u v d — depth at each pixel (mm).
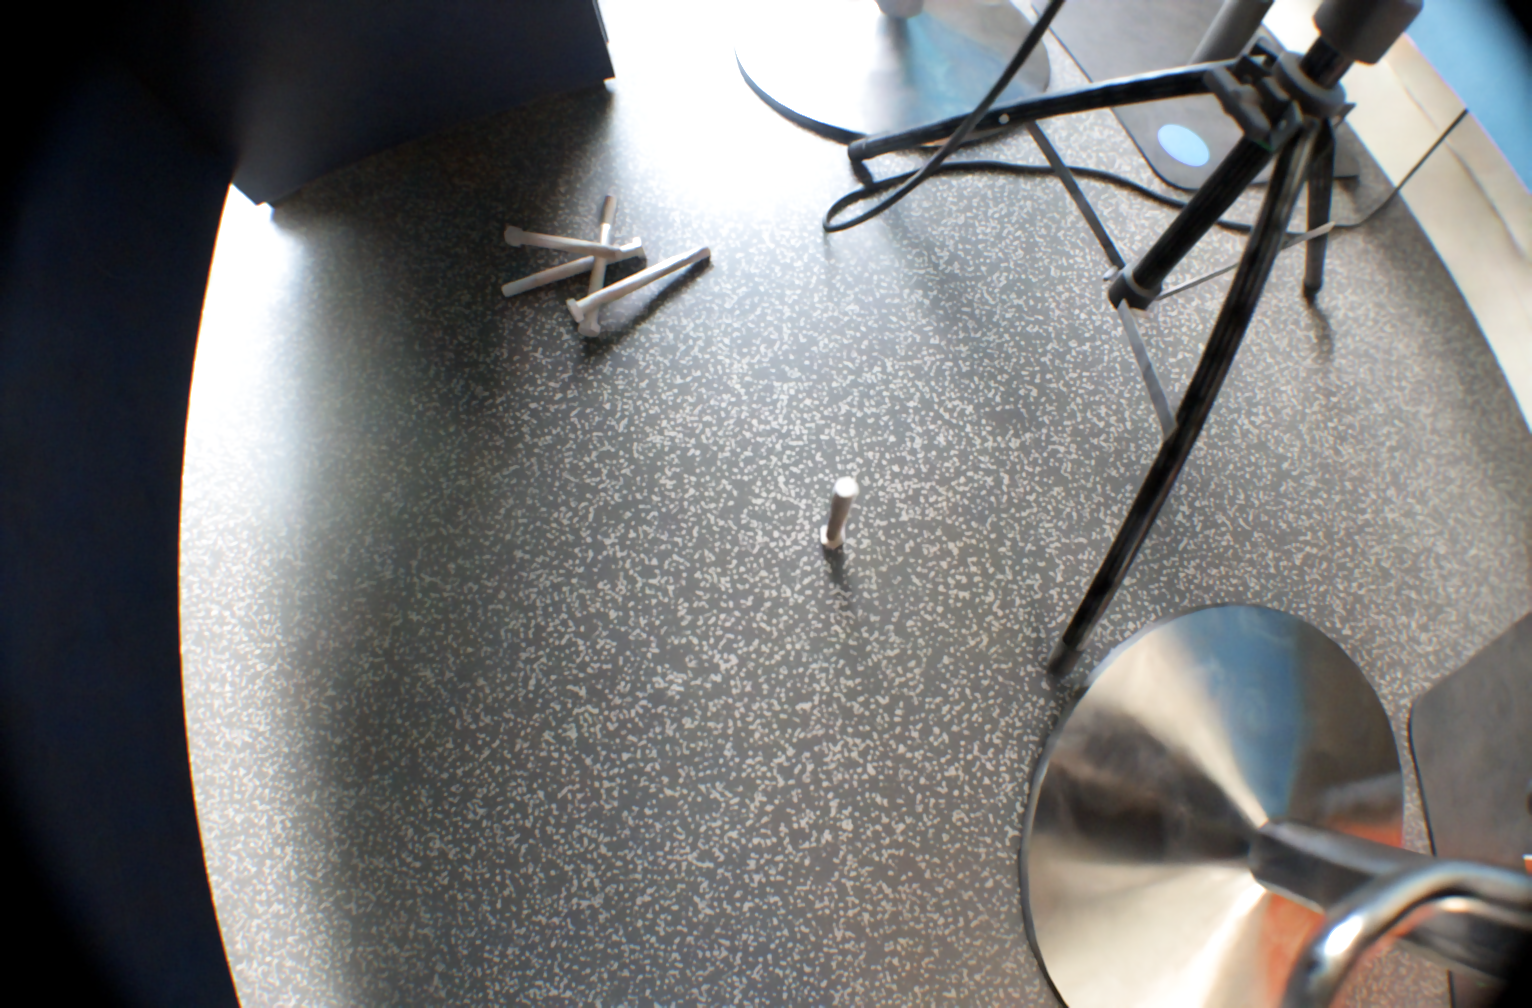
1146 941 352
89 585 291
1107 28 639
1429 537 458
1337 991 111
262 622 437
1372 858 251
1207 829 365
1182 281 531
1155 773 386
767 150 571
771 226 543
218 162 475
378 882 382
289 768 404
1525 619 426
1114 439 484
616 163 568
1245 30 526
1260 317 522
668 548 458
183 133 421
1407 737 407
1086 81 612
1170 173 565
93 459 312
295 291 532
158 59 349
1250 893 340
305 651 432
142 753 299
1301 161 237
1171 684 409
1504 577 445
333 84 468
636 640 438
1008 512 466
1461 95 327
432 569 452
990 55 588
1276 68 231
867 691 429
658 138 577
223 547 455
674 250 535
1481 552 453
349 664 430
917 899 387
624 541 459
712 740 419
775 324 513
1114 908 362
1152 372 357
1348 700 402
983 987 367
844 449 481
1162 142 578
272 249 551
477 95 551
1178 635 424
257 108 450
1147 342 511
